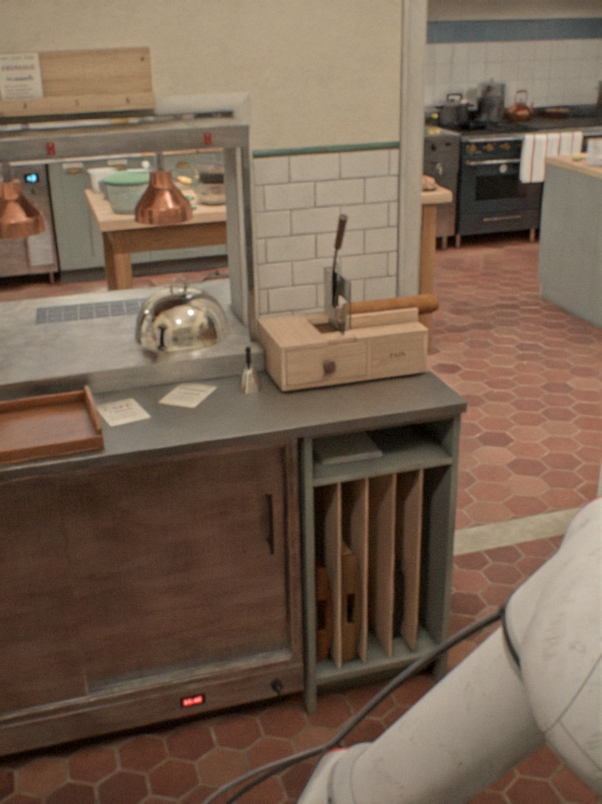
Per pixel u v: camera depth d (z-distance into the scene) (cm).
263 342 247.5
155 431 215.7
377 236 272.1
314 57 247.5
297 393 234.8
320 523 252.1
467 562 322.9
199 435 213.2
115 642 234.5
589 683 55.0
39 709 231.9
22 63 226.0
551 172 573.7
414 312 245.1
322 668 255.0
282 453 227.8
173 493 223.1
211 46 238.8
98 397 235.2
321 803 86.5
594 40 764.1
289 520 231.7
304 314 253.8
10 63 225.2
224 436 212.4
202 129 226.8
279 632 248.4
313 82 250.0
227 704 248.5
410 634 260.5
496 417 433.8
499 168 701.4
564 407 443.0
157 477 220.2
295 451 224.6
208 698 245.9
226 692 246.8
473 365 495.8
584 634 56.9
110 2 227.9
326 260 270.3
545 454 398.0
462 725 74.4
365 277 276.1
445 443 238.6
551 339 530.9
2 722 229.9
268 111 249.5
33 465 201.2
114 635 233.6
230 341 253.5
